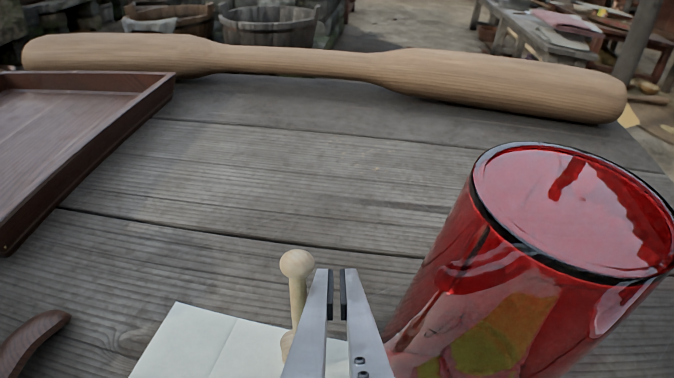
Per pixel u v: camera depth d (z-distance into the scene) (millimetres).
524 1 2346
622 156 413
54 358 191
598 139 445
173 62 477
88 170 338
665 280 253
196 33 1681
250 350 210
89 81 476
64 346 199
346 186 344
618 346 208
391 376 82
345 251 280
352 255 277
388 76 462
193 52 474
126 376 189
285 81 539
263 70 488
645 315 227
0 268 242
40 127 401
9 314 211
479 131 440
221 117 444
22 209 255
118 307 227
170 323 221
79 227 285
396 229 301
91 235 279
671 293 241
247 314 232
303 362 89
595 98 421
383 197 333
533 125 463
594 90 419
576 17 1660
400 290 251
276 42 1584
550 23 1528
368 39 2749
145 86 470
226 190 333
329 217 310
